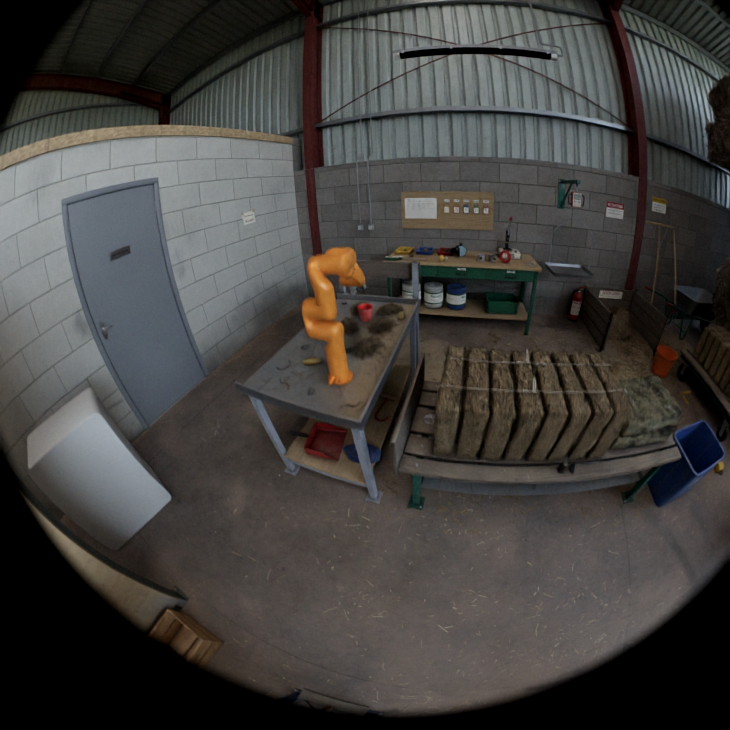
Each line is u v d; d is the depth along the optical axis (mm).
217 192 2316
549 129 2750
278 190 3323
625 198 2481
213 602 370
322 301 1038
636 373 1927
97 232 1067
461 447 1015
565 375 1017
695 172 2005
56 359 657
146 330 1606
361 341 1464
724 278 1351
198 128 1836
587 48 1998
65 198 688
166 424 1559
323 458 1342
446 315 3155
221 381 2243
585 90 2324
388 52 2848
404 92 3066
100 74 1508
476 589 655
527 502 1112
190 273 2106
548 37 2128
